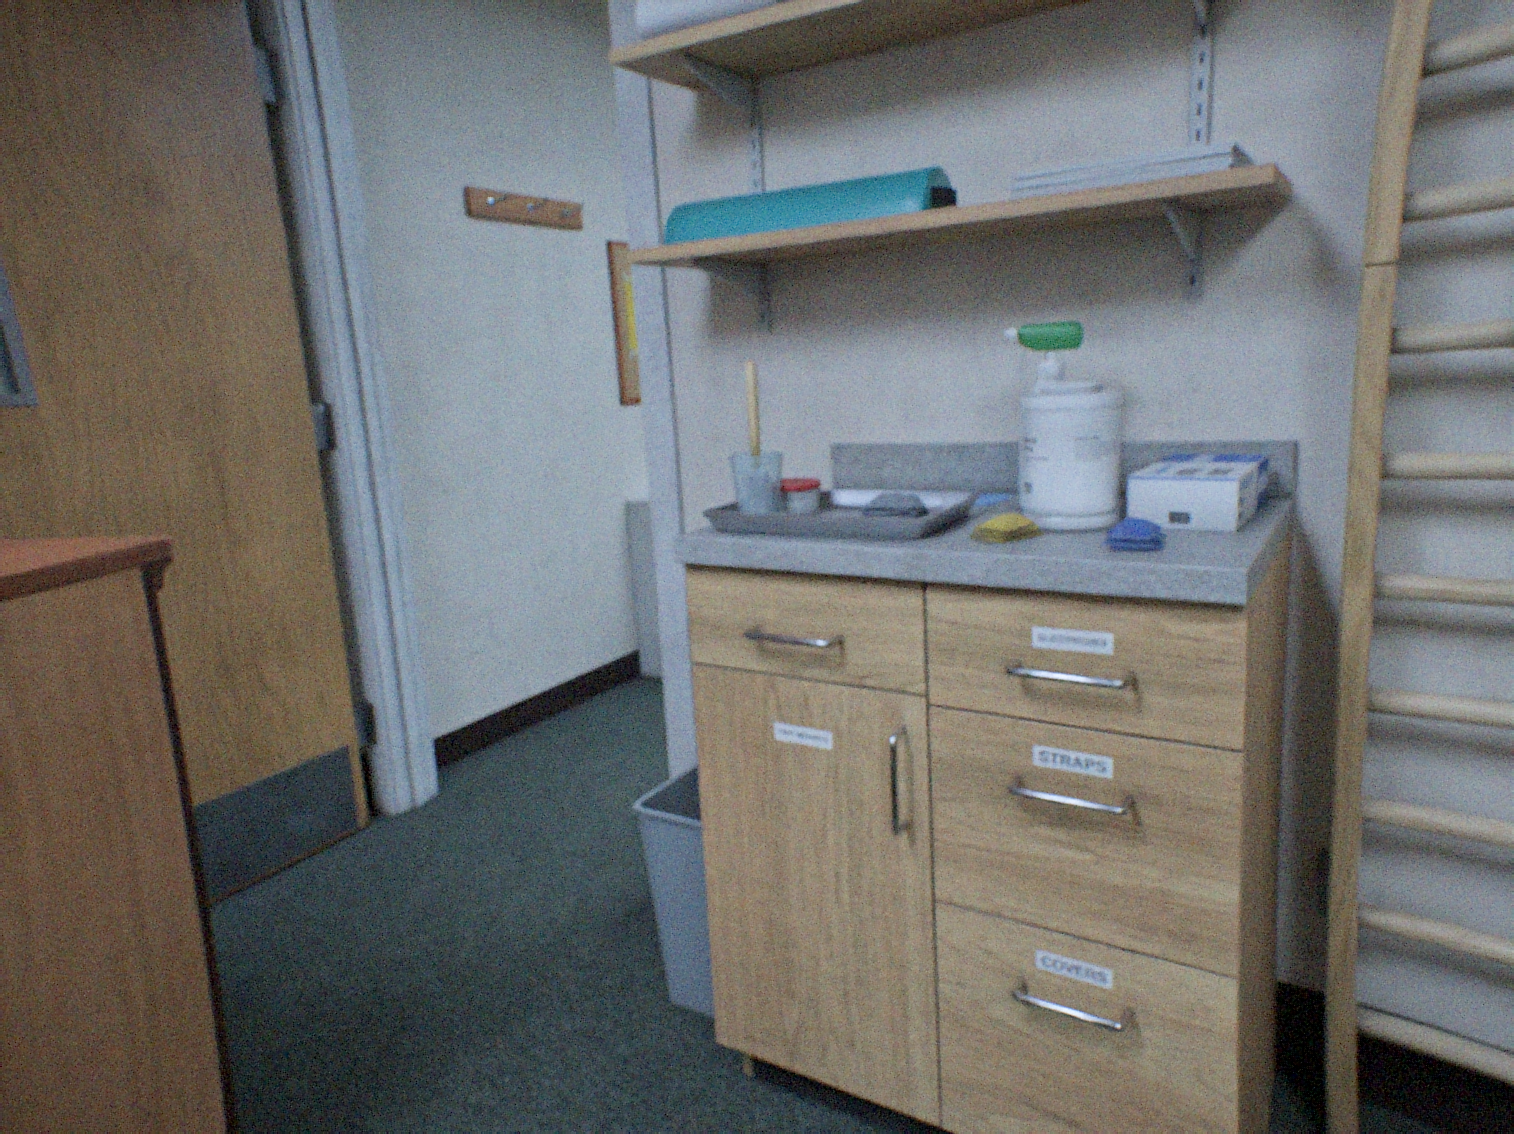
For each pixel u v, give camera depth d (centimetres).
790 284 179.1
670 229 166.0
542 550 328.1
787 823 142.4
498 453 309.9
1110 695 114.8
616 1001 185.7
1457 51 118.9
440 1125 158.8
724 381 190.3
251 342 228.0
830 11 142.1
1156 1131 122.4
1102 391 128.3
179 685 218.8
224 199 221.6
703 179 184.3
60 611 106.3
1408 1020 150.3
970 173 159.2
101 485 204.0
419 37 278.6
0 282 189.7
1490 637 136.2
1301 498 144.1
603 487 351.9
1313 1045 157.7
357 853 248.9
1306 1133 149.9
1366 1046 153.9
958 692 124.6
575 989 189.9
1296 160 136.8
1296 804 152.4
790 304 179.9
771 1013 150.7
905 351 170.3
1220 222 142.7
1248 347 143.8
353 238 248.3
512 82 307.6
